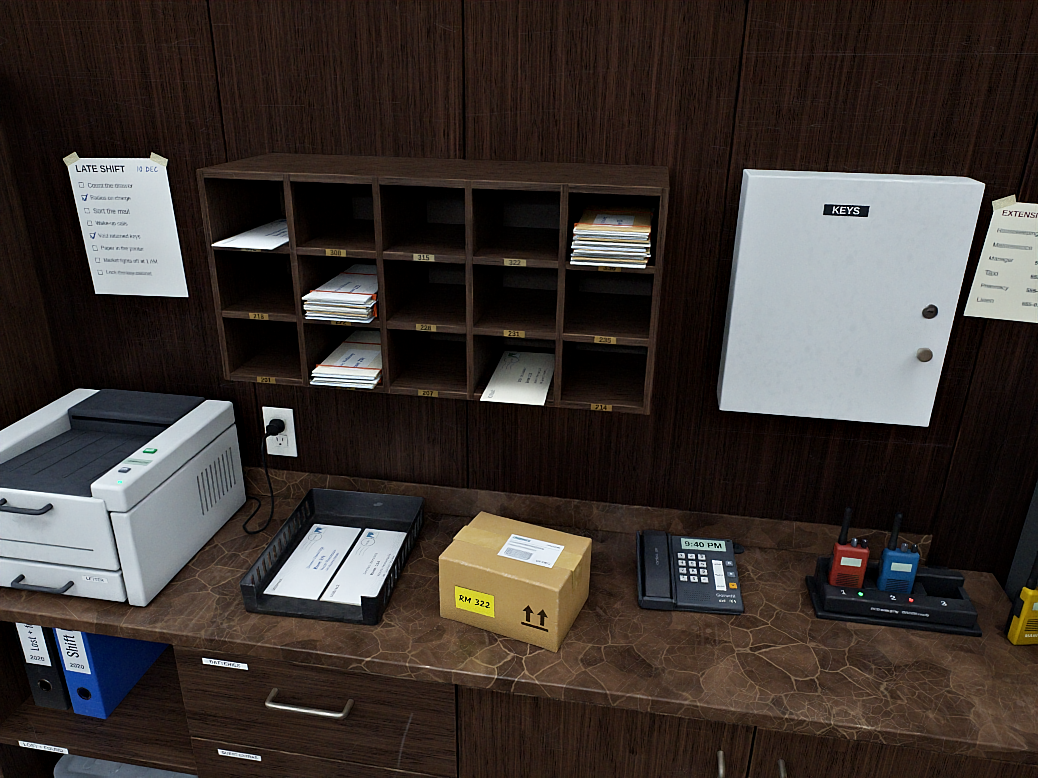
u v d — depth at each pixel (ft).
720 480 5.186
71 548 4.532
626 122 4.454
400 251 4.081
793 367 4.530
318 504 5.604
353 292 4.280
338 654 4.317
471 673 4.201
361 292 4.282
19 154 5.175
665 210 3.747
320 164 4.342
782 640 4.471
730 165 4.446
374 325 4.238
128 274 5.367
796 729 3.967
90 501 4.374
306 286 4.309
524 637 4.402
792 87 4.243
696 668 4.253
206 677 4.594
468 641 4.426
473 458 5.445
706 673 4.219
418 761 4.553
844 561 4.654
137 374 5.663
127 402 5.372
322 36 4.564
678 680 4.167
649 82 4.356
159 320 5.464
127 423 5.230
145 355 5.591
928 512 5.019
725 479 5.177
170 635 4.475
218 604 4.696
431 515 5.655
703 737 4.126
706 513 5.305
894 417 4.538
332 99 4.690
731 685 4.139
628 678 4.176
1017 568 4.961
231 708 4.655
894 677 4.211
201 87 4.799
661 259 3.837
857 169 4.339
